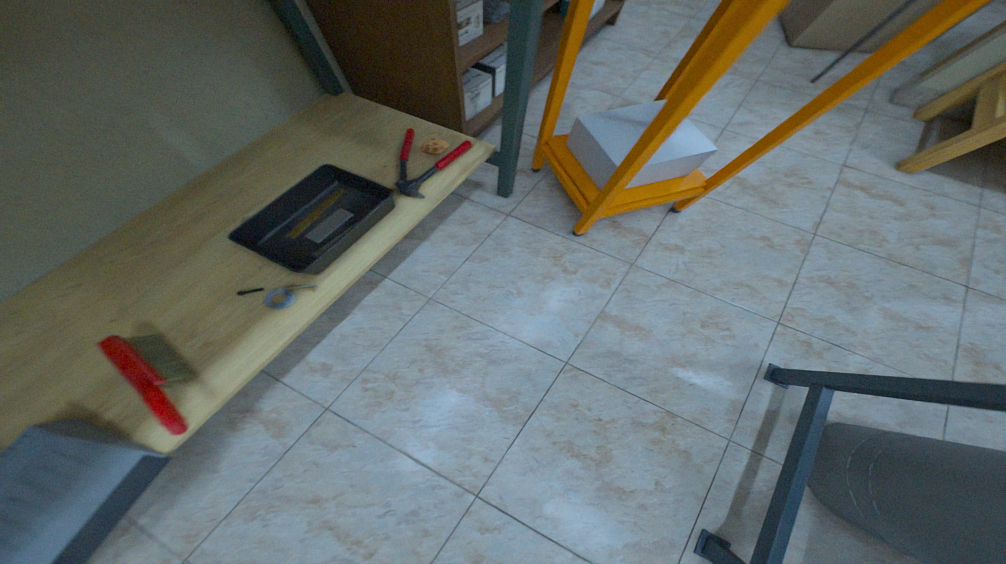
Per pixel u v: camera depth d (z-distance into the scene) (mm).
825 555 555
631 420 644
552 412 649
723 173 675
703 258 805
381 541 558
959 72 929
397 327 723
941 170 938
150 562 544
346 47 720
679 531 568
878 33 1113
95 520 418
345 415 644
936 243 829
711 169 933
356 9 607
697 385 674
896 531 463
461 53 660
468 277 778
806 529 570
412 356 695
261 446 620
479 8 633
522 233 833
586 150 695
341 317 732
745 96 1073
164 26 514
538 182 907
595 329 724
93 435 448
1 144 459
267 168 686
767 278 783
